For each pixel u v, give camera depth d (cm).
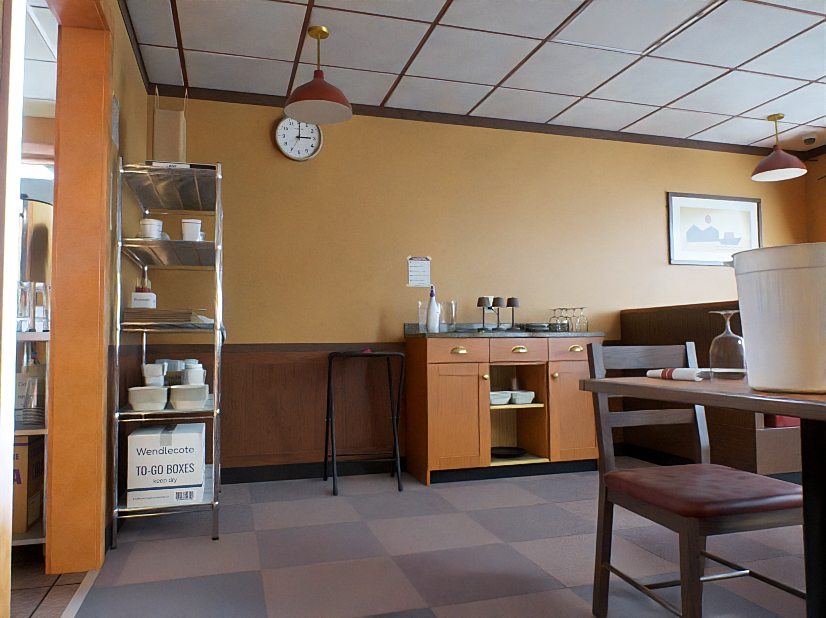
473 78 366.9
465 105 408.8
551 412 385.0
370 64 347.1
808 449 136.3
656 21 301.7
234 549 253.3
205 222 374.4
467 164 426.5
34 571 229.7
